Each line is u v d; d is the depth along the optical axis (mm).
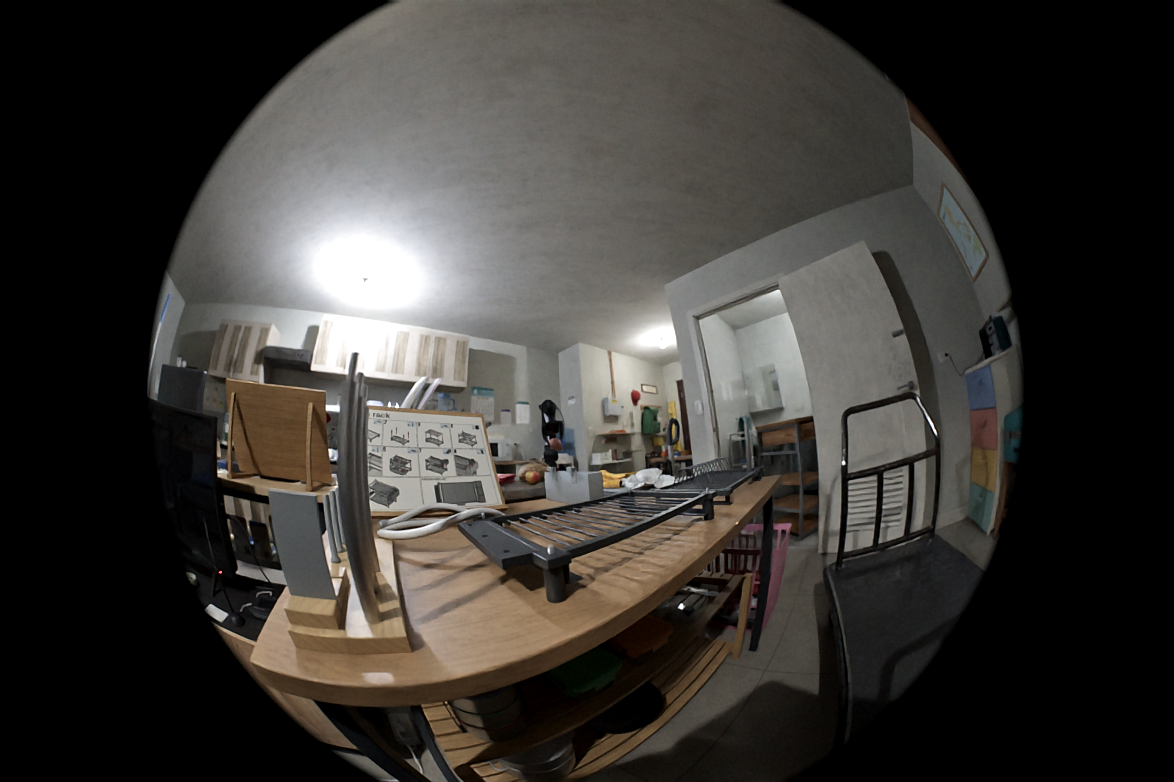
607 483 980
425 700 72
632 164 1171
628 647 388
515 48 410
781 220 1438
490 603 215
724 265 1977
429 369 2529
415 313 2498
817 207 1187
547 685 324
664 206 1497
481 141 918
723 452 2362
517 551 250
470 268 1990
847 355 1143
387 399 2419
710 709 353
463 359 2810
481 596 228
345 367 1916
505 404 3390
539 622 186
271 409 421
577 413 3655
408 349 2403
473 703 170
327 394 1947
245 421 346
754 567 777
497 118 798
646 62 513
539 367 3862
